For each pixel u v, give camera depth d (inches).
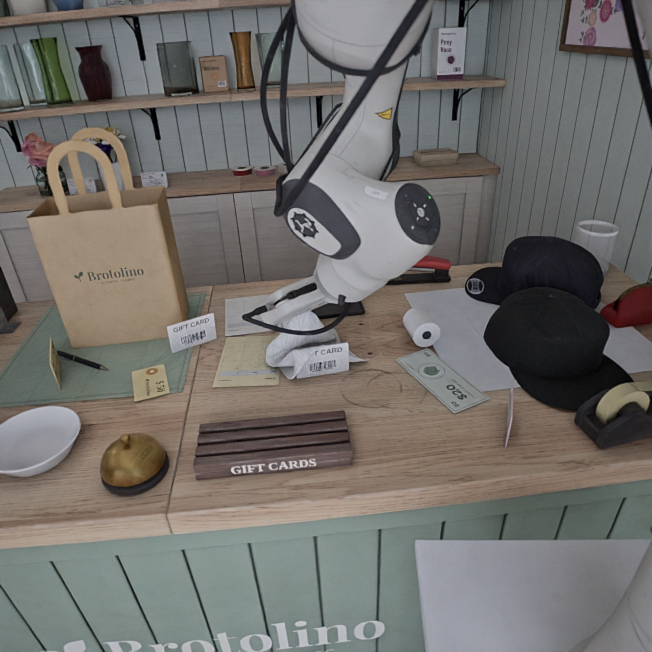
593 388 29.04
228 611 29.16
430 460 25.34
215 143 88.16
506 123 79.59
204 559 26.41
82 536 23.38
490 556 19.82
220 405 29.82
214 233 84.97
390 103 21.16
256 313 25.73
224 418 28.81
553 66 64.21
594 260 36.41
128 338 36.07
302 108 86.55
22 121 83.07
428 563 19.71
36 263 84.57
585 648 13.81
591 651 13.38
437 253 90.78
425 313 34.34
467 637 17.17
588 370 30.04
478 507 25.80
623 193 53.18
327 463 25.06
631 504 27.59
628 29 12.80
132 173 89.39
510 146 79.04
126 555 25.70
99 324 35.18
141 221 32.02
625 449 25.22
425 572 19.39
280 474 25.01
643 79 13.05
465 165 84.98
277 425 26.78
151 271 33.84
